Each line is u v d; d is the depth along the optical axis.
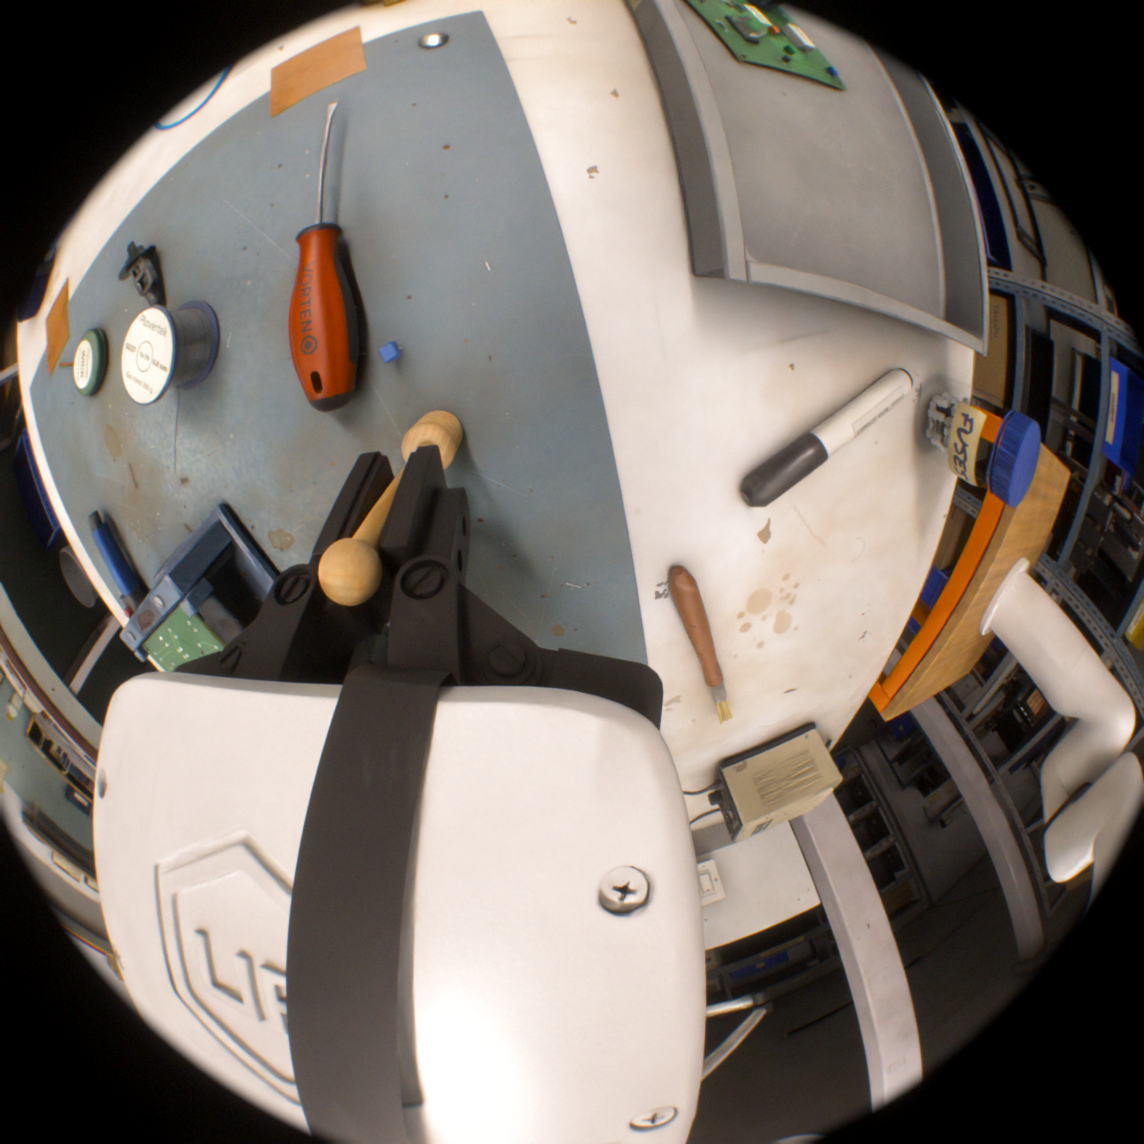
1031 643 0.198
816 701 0.358
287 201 0.066
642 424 0.158
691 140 0.067
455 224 0.095
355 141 0.057
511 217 0.097
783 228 0.099
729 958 2.001
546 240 0.104
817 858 0.547
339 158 0.061
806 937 1.667
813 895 0.438
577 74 0.050
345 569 0.056
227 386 0.108
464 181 0.083
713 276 0.114
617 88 0.057
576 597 0.209
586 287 0.120
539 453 0.159
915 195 0.064
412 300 0.111
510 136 0.072
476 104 0.058
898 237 0.089
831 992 1.094
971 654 0.348
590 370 0.140
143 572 0.145
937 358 0.138
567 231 0.104
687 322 0.132
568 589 0.205
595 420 0.153
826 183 0.078
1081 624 0.502
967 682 2.567
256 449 0.130
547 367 0.137
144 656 0.117
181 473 0.123
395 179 0.076
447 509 0.086
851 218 0.089
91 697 0.650
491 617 0.068
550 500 0.173
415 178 0.078
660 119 0.069
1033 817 0.410
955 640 0.287
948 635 0.280
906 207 0.073
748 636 0.259
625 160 0.084
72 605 0.629
